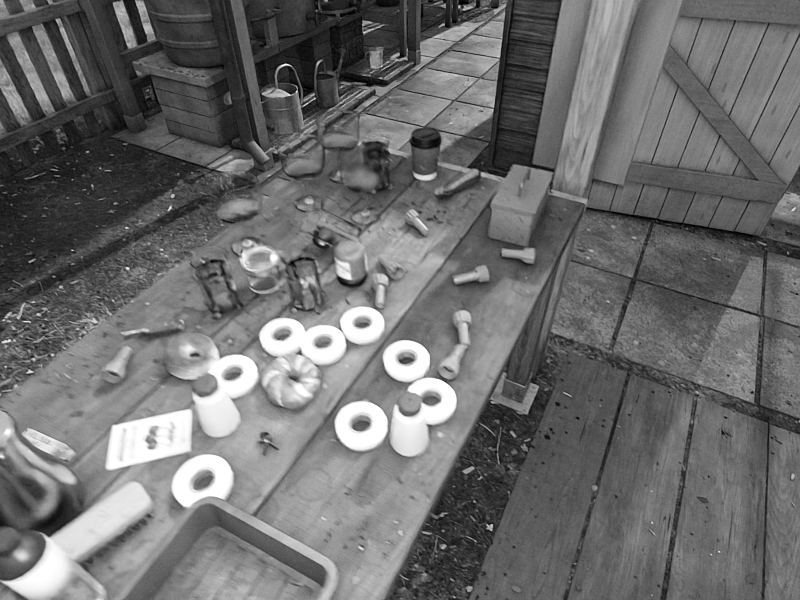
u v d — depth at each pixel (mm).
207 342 1000
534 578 1460
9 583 563
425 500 796
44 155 3245
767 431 1797
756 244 2564
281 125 3299
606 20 1147
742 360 2027
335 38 4063
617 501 1620
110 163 3179
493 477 1680
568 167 1392
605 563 1488
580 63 1224
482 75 4191
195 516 737
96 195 2917
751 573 1467
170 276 1179
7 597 702
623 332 2138
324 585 692
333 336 1017
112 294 2325
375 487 811
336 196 1417
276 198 1411
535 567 1481
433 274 1181
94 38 3210
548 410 1865
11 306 2273
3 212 2800
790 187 2926
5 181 3027
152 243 2596
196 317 1084
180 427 891
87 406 924
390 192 1430
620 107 1326
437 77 4148
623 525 1566
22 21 2805
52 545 597
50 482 724
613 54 1180
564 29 1279
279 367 942
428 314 1086
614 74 1206
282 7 3358
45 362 2038
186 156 3224
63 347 2100
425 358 975
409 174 1499
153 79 3206
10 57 2840
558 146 1465
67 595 623
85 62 3209
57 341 2124
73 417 908
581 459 1724
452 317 1080
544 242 1263
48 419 905
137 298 1127
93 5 2964
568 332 2141
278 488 811
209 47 2988
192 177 3053
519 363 1760
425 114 3654
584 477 1678
